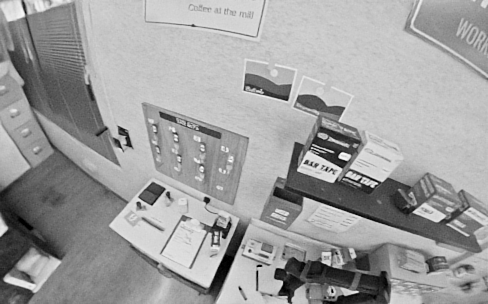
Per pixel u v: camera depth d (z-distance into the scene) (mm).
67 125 1379
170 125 725
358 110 438
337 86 426
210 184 869
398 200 413
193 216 937
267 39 422
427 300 910
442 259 522
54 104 1260
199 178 873
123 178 1376
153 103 710
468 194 341
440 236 337
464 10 184
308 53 407
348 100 434
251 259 796
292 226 872
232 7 397
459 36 218
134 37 546
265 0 362
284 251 849
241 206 920
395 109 390
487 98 244
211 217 951
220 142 677
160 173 1039
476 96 259
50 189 1635
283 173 678
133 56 599
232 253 1453
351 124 469
